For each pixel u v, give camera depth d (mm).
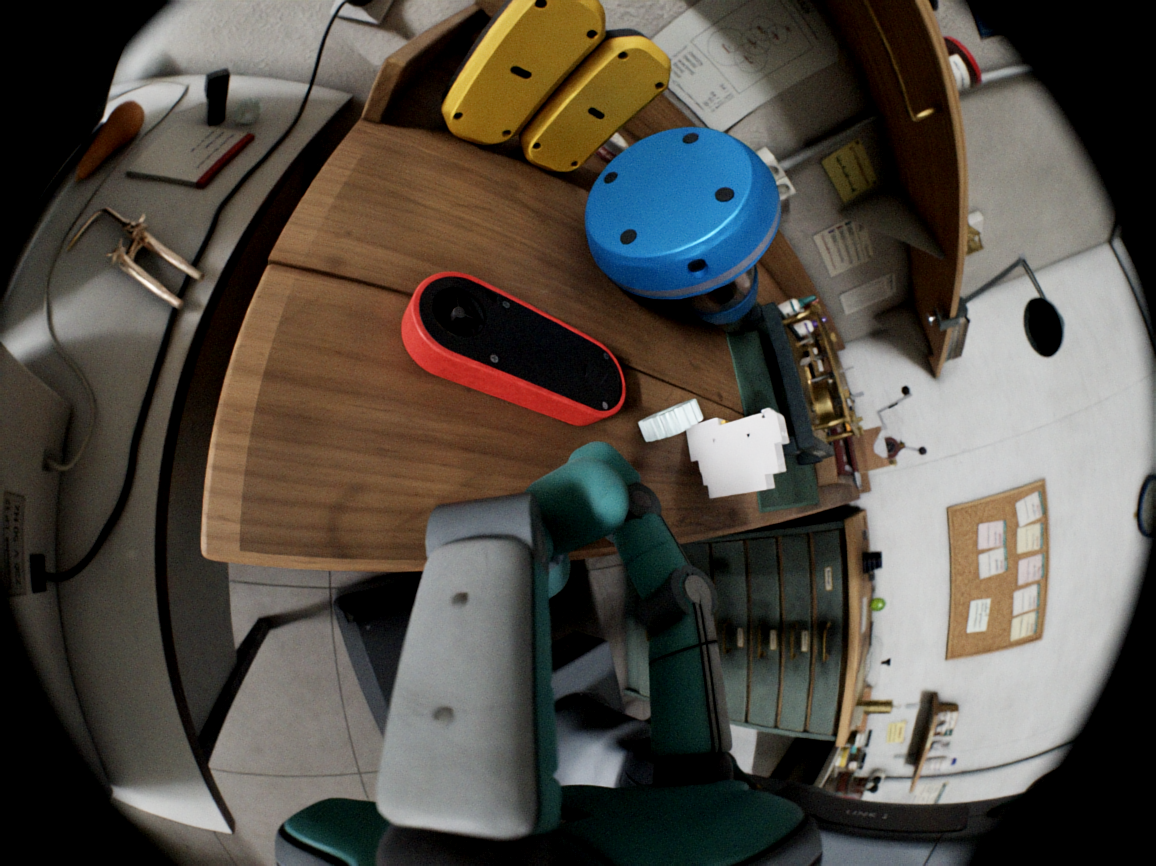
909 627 747
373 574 812
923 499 819
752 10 187
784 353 360
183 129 119
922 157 235
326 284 119
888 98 203
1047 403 403
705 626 78
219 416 83
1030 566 390
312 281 114
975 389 675
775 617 834
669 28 248
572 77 154
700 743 53
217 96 121
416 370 139
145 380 134
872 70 179
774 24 198
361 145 138
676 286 192
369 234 135
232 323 314
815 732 611
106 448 101
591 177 286
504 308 151
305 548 95
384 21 196
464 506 56
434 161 170
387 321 135
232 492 82
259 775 370
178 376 157
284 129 225
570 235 234
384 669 558
